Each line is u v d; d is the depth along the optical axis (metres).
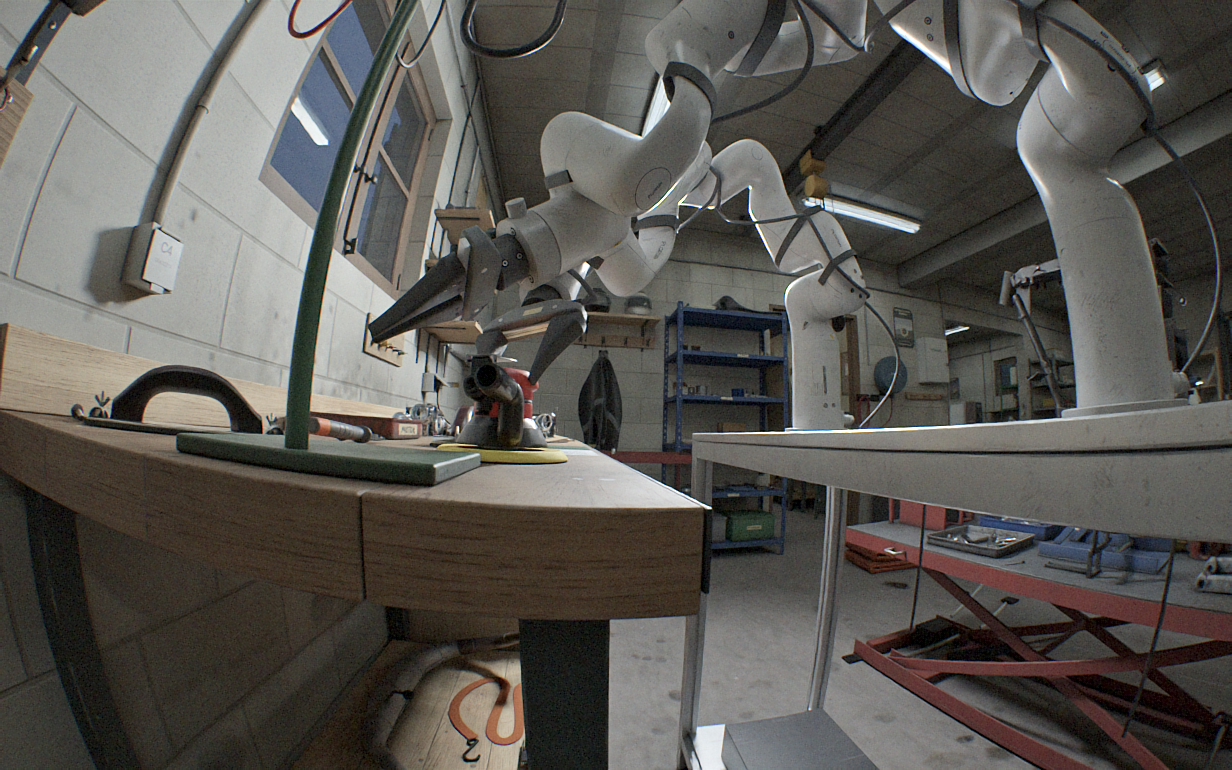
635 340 3.585
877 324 4.062
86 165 0.180
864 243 3.781
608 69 1.938
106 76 0.160
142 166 0.272
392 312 0.340
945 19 0.260
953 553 1.056
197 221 0.408
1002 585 0.831
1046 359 0.990
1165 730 0.328
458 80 1.579
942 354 4.018
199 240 0.421
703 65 0.362
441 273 0.340
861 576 2.465
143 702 0.213
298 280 0.730
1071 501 0.143
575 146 0.370
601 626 0.216
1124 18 0.702
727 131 2.421
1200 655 0.247
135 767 0.125
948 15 0.254
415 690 0.890
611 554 0.190
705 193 0.821
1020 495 0.178
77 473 0.127
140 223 0.295
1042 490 0.163
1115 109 0.160
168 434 0.262
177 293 0.390
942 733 0.837
